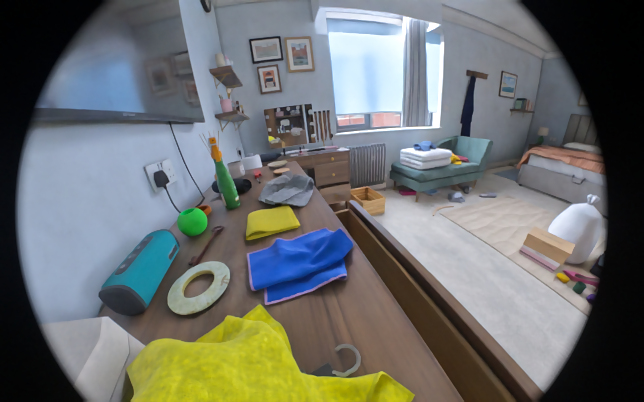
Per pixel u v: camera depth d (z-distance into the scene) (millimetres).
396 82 1987
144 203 395
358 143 2234
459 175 2025
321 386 120
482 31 1731
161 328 187
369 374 128
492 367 133
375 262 400
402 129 2234
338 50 1701
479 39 1797
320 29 1531
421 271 262
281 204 509
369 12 1507
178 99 537
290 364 115
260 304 221
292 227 383
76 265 196
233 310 214
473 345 162
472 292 924
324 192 1875
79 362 67
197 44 843
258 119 1853
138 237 355
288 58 1603
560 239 840
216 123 1113
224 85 1429
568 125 2010
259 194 611
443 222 1648
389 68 1889
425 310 238
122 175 330
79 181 222
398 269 304
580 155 1375
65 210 192
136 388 75
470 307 844
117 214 304
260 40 1467
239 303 224
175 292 233
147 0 321
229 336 169
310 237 340
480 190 2183
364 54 1766
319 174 1822
